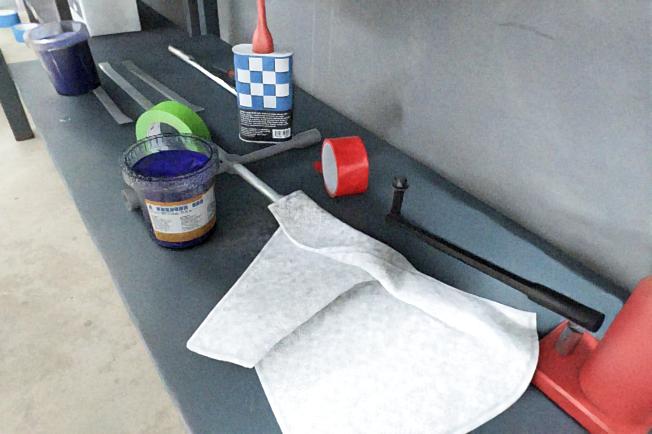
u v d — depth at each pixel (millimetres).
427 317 543
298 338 511
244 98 812
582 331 467
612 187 651
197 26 1535
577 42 624
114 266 590
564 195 715
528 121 722
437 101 859
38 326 753
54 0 1269
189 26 1535
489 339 491
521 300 578
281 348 499
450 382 476
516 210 797
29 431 618
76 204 690
